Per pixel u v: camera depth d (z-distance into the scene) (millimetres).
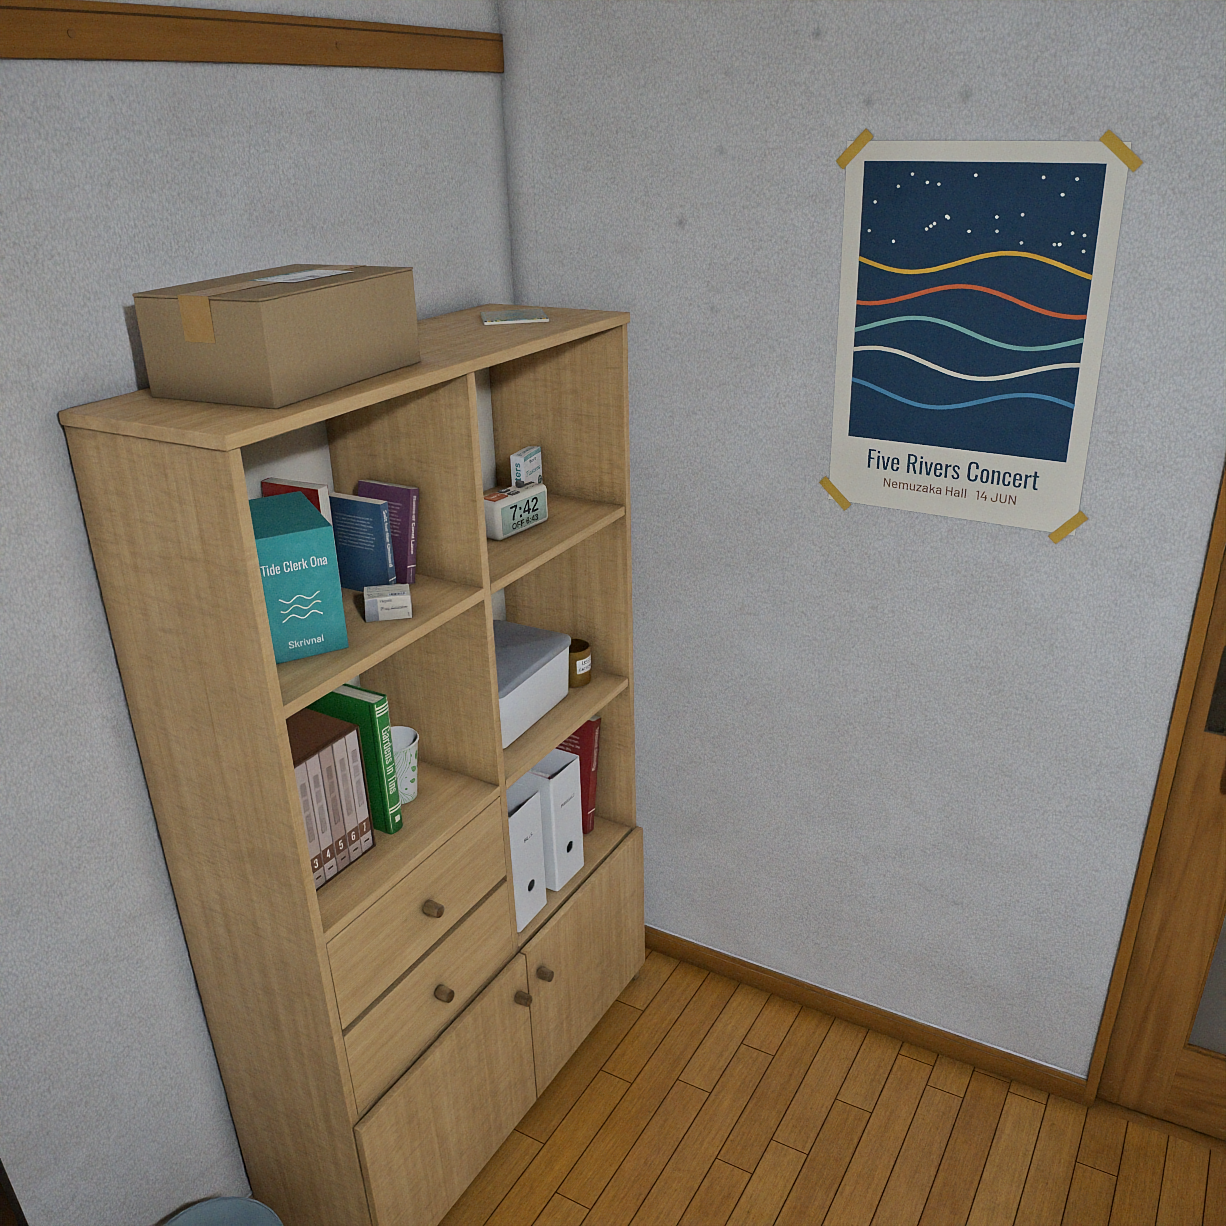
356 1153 1643
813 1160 2030
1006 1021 2151
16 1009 1423
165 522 1287
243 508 1217
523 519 1881
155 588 1347
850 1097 2163
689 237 1876
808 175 1734
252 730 1354
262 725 1339
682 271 1907
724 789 2295
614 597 2103
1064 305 1613
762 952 2414
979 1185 1965
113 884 1531
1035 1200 1931
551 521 1941
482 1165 1970
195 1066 1738
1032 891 2013
